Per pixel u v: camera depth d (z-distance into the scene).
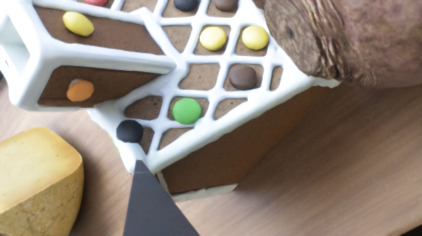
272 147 0.320
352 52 0.193
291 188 0.314
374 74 0.198
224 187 0.326
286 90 0.224
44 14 0.201
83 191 0.459
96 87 0.211
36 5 0.203
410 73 0.193
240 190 0.340
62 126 0.482
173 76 0.230
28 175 0.421
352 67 0.201
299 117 0.302
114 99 0.224
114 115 0.217
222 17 0.248
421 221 0.263
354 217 0.286
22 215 0.400
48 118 0.498
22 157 0.442
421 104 0.262
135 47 0.226
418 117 0.263
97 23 0.222
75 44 0.194
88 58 0.194
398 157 0.270
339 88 0.292
